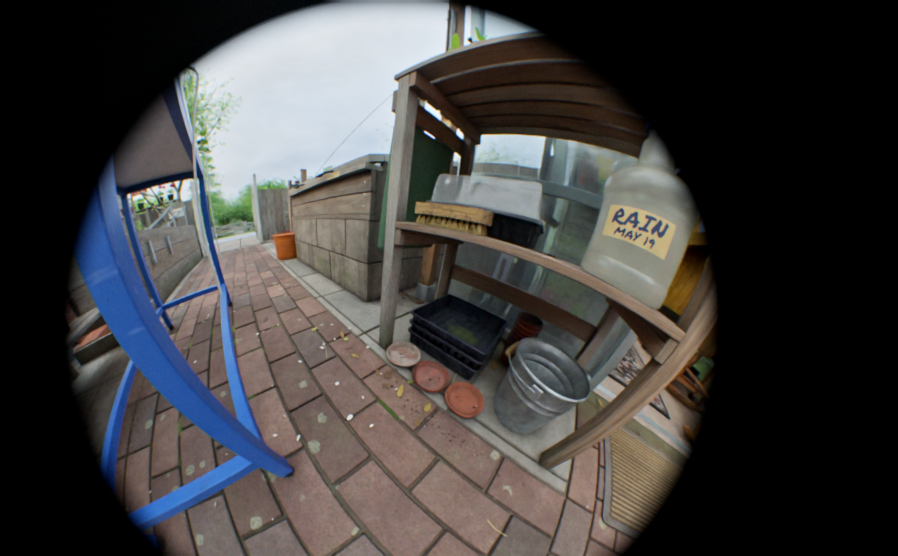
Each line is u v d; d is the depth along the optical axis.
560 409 0.253
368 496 0.244
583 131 0.154
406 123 0.245
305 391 0.426
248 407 0.239
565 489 0.210
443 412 0.412
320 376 0.475
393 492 0.254
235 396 0.244
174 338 0.483
